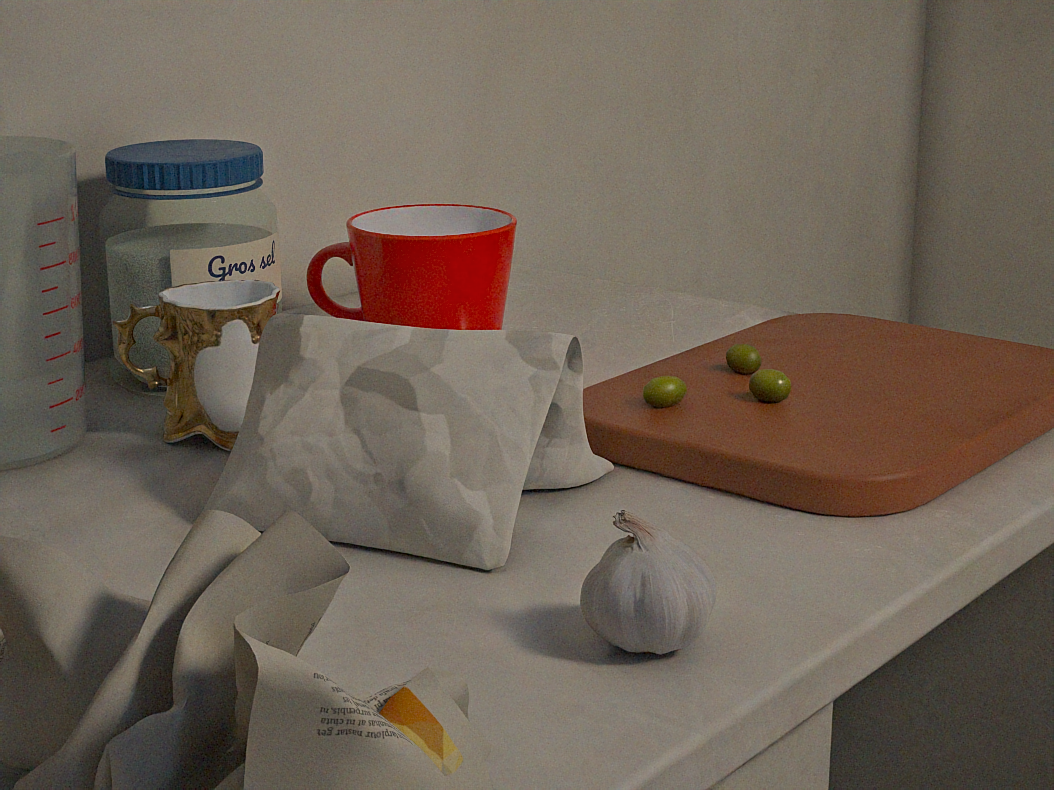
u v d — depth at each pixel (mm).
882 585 696
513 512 720
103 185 1015
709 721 586
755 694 605
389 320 980
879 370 923
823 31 1622
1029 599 1031
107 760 479
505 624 663
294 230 1142
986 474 823
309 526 519
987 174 1773
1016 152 1747
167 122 1043
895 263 1824
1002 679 1056
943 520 765
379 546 732
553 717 589
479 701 601
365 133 1176
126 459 853
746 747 601
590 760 561
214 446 871
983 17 1736
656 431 826
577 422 779
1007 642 1048
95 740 496
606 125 1386
